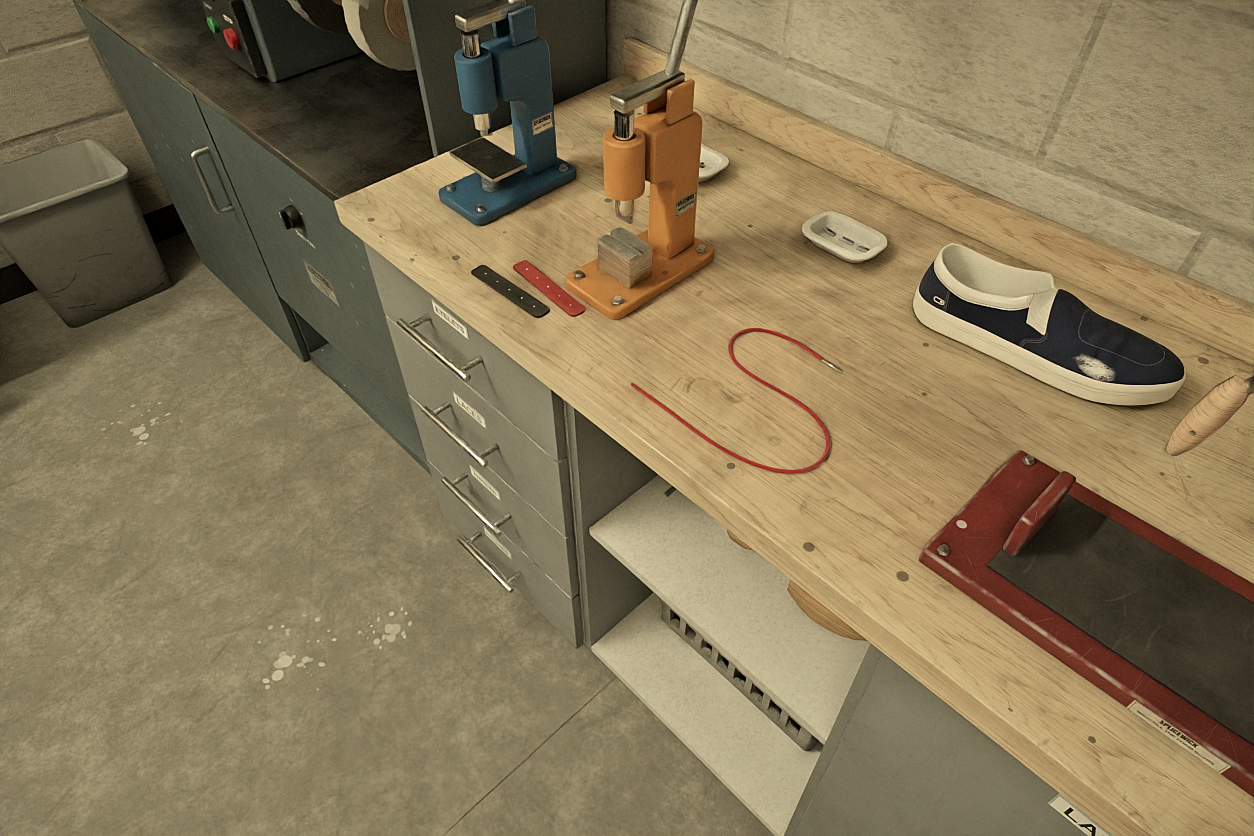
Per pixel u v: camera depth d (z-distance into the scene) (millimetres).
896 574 771
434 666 1669
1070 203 1033
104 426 2112
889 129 1161
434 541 1872
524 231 1143
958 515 790
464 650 1692
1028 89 999
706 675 1529
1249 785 636
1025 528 726
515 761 1542
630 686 1518
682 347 983
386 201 1193
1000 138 1054
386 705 1615
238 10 1511
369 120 1513
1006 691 695
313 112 1531
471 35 1023
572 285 1040
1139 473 852
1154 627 708
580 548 1331
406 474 2004
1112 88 935
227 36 1552
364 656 1684
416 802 1495
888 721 864
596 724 1588
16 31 2128
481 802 1494
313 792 1508
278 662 1677
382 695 1629
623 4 1410
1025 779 743
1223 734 651
